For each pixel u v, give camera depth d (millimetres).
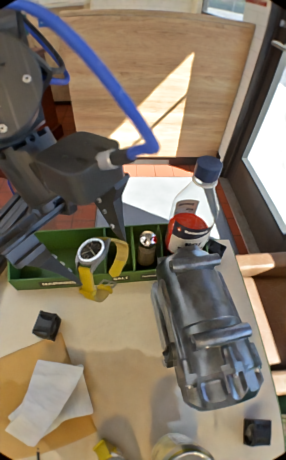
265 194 1351
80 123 1556
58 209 211
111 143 149
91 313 406
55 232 433
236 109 1473
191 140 1720
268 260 649
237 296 437
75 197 142
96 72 86
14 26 143
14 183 192
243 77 1340
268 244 1304
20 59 110
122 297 427
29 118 123
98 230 443
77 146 150
